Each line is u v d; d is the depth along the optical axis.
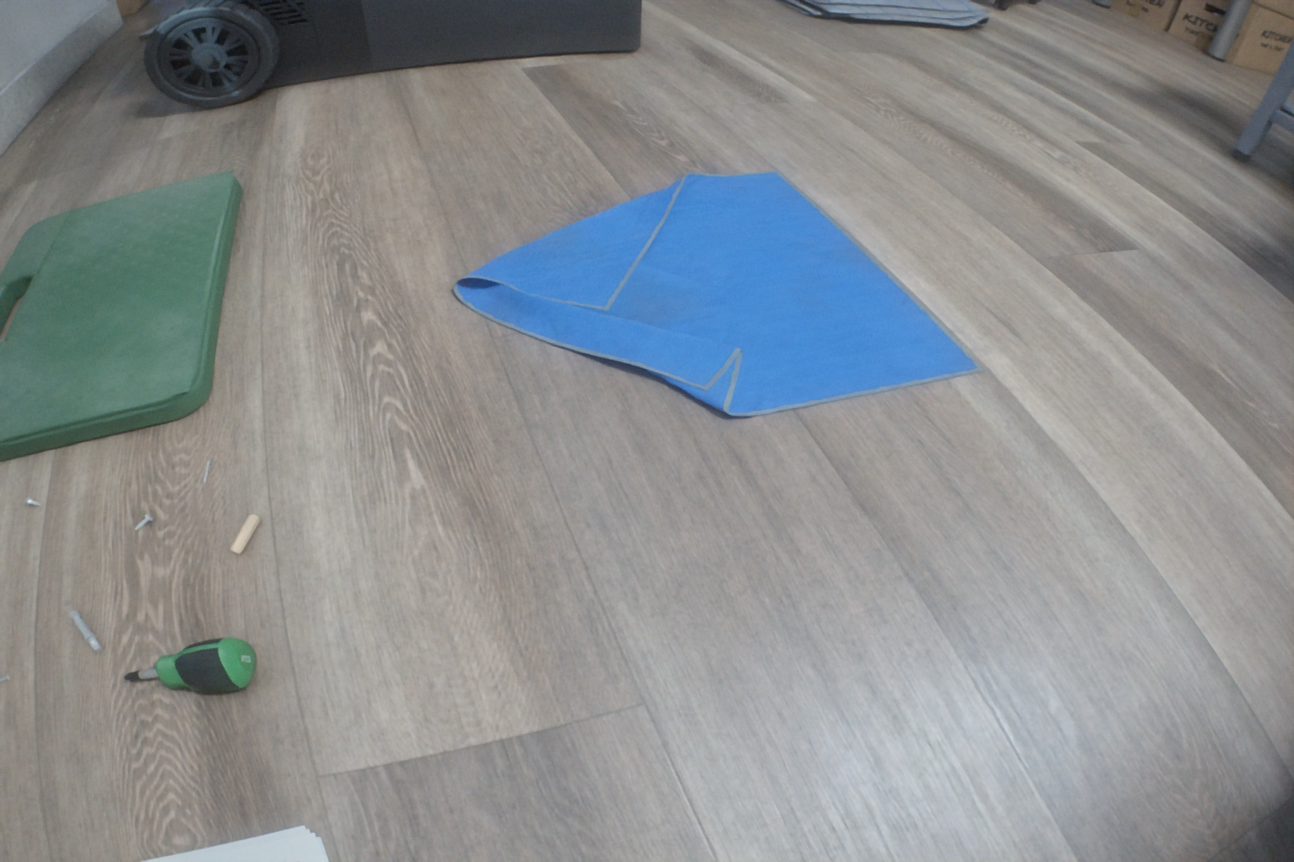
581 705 0.351
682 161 0.707
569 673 0.362
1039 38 1.256
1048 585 0.399
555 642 0.373
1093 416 0.491
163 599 0.376
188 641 0.360
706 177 0.678
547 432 0.464
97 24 1.157
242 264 0.582
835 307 0.554
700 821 0.313
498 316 0.533
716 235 0.614
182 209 0.607
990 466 0.457
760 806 0.318
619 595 0.392
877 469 0.453
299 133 0.762
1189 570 0.405
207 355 0.483
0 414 0.431
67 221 0.605
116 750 0.314
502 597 0.389
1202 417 0.498
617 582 0.397
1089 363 0.530
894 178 0.709
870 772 0.329
